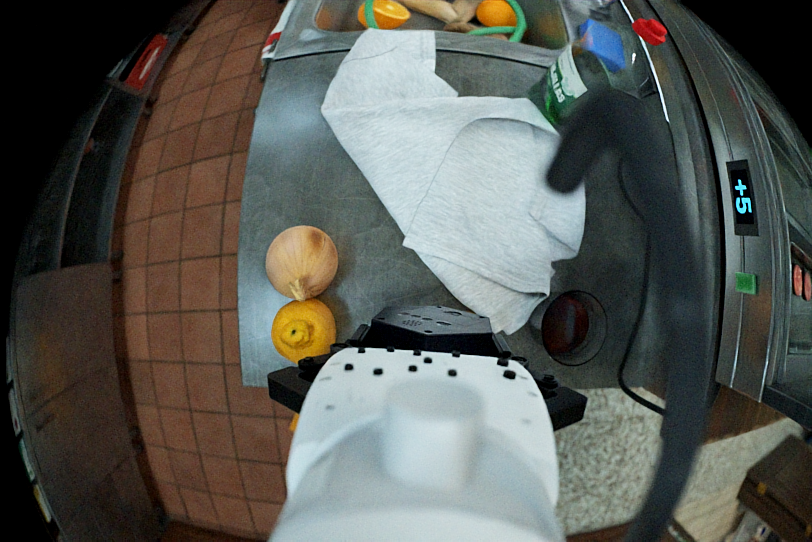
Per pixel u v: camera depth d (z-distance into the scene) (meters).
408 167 0.373
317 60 0.340
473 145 0.382
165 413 1.266
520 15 0.412
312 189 0.383
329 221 0.394
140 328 1.178
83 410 0.799
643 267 0.440
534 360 0.451
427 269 0.416
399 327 0.240
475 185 0.389
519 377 0.171
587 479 1.516
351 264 0.407
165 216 1.098
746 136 0.155
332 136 0.370
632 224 0.426
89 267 0.827
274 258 0.331
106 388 0.983
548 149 0.394
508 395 0.144
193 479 1.341
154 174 1.042
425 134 0.370
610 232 0.426
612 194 0.415
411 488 0.065
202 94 0.983
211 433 1.306
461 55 0.357
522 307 0.428
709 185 0.228
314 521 0.061
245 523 1.409
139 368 1.211
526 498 0.073
